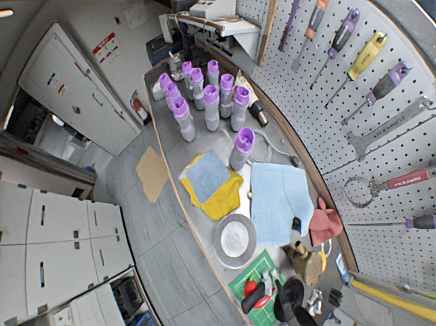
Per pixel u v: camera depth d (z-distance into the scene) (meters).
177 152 0.413
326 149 0.251
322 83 0.184
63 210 0.300
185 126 0.345
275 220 0.304
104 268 0.484
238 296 0.248
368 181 0.115
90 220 0.554
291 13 0.141
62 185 0.621
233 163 0.339
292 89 0.293
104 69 0.634
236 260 0.276
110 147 1.195
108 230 0.738
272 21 0.194
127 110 1.203
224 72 0.579
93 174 1.216
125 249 0.855
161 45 0.723
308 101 0.255
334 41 0.094
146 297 0.743
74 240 0.323
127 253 0.853
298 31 0.168
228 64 0.544
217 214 0.323
